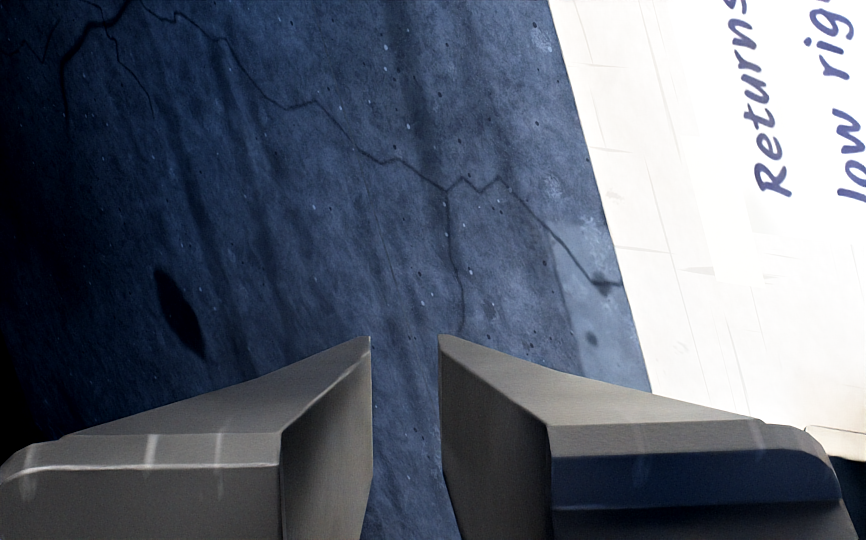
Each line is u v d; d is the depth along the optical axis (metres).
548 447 0.192
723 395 0.521
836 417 0.488
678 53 0.485
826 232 0.466
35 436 3.885
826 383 0.486
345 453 0.233
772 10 0.453
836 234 0.463
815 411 0.494
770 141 0.470
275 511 0.188
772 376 0.502
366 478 0.251
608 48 0.506
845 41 0.438
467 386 0.235
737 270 0.496
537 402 0.208
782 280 0.485
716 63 0.475
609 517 0.189
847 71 0.441
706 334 0.517
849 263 0.464
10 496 0.185
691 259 0.511
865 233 0.456
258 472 0.186
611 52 0.505
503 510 0.219
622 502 0.191
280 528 0.189
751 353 0.505
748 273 0.493
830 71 0.445
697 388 0.529
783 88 0.460
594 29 0.507
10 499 0.185
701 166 0.492
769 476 0.191
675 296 0.522
